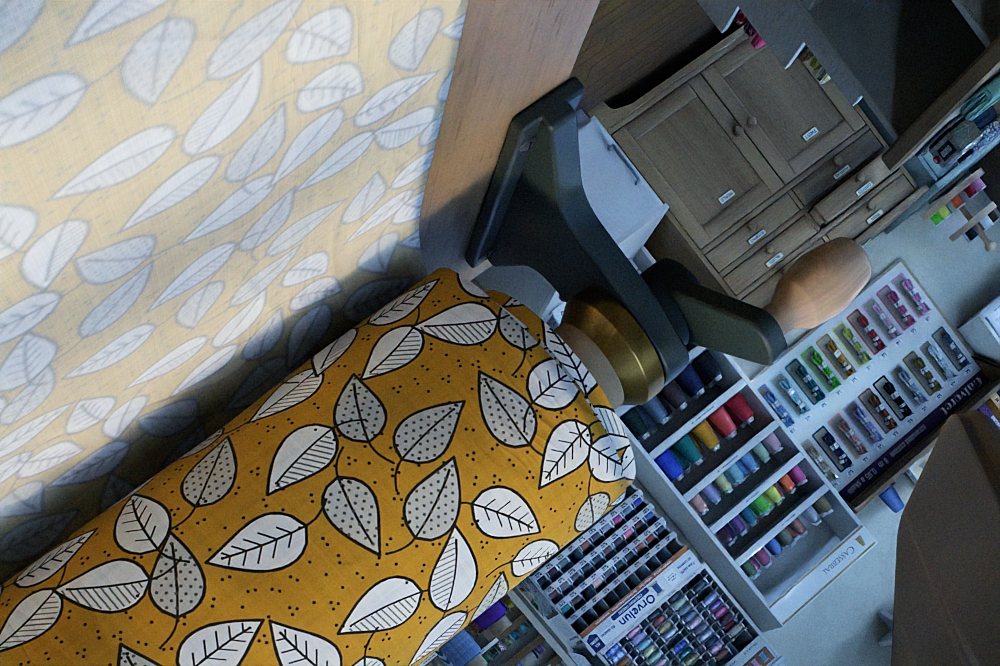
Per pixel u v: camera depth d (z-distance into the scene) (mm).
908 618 104
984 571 94
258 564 489
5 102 265
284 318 521
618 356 568
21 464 456
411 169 476
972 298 5231
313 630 496
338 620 500
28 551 517
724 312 556
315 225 456
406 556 509
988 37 1946
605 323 565
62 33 258
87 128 295
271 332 523
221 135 345
